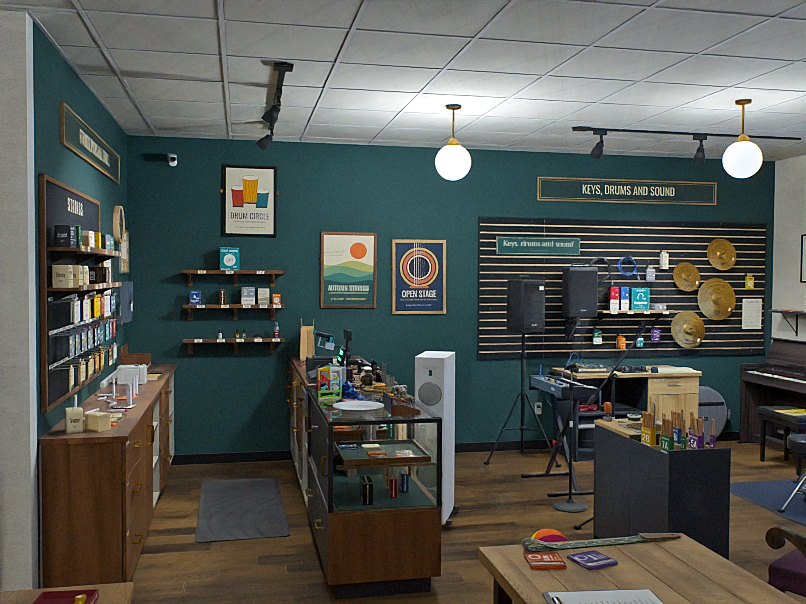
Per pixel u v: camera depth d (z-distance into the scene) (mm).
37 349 3805
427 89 5099
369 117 6025
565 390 6001
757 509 5768
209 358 7040
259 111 5825
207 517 5485
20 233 3633
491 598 4159
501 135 6774
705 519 4142
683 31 3856
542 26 3790
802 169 7785
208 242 7005
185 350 6994
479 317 7540
